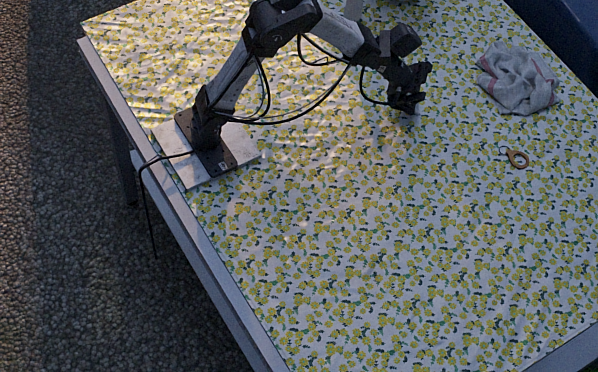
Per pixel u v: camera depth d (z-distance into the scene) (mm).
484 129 2036
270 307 1743
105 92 2054
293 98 2053
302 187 1912
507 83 2088
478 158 1986
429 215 1890
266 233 1840
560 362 2349
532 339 1734
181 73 2078
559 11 2293
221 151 1927
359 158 1966
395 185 1930
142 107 2012
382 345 1710
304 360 1682
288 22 1648
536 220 1899
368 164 1958
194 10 2200
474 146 2005
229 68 1759
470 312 1762
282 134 1991
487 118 2055
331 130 2006
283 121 1806
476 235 1868
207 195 1885
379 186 1926
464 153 1992
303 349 1695
